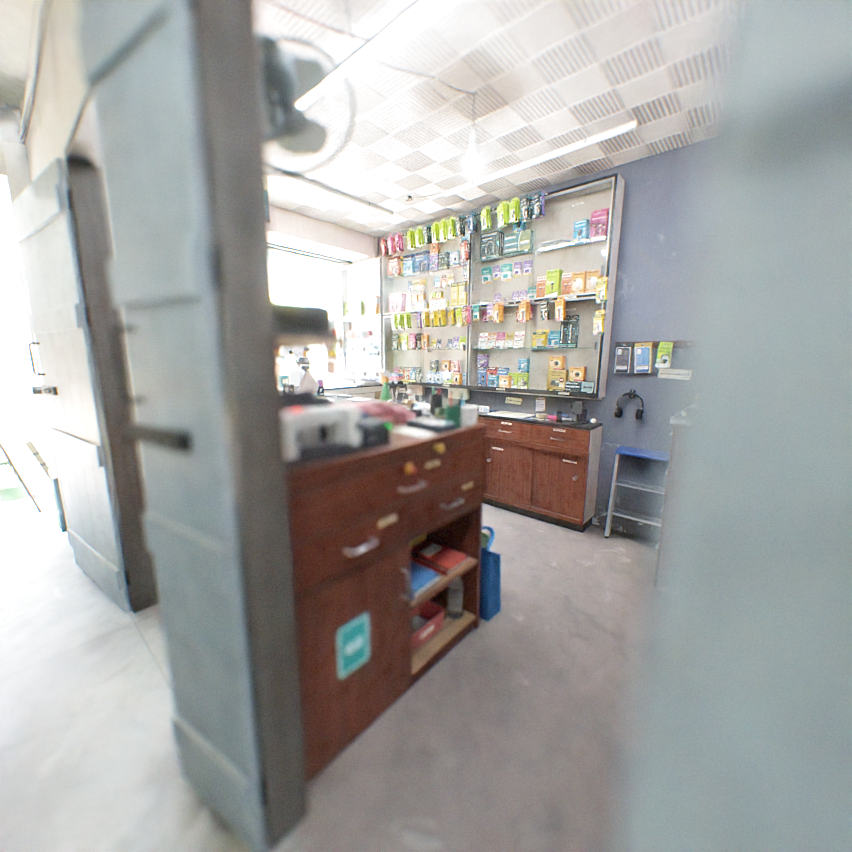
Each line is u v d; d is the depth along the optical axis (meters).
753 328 0.204
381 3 1.306
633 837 0.291
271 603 0.872
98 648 1.623
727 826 0.240
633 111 1.888
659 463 2.491
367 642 1.206
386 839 0.985
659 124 1.994
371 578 1.185
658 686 0.264
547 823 1.019
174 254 0.704
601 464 2.736
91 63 0.755
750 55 0.183
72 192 1.508
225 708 0.910
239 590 0.818
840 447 0.184
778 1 0.174
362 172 2.523
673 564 0.248
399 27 1.365
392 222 3.465
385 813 1.041
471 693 1.410
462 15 1.352
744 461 0.213
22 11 1.543
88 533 2.001
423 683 1.453
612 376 2.609
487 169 2.474
